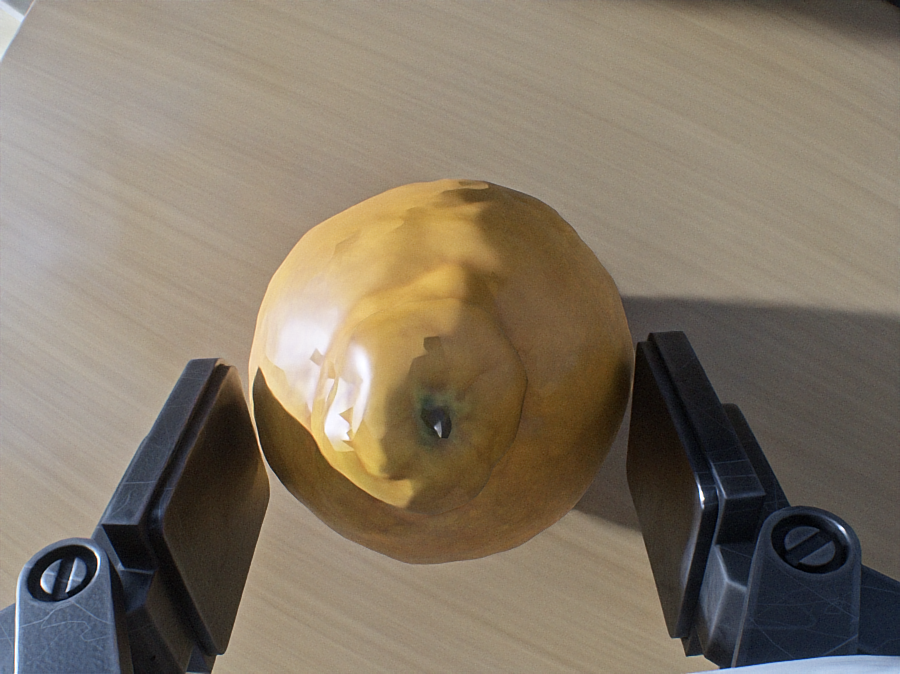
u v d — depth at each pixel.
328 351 0.098
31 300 0.176
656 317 0.159
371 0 0.171
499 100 0.166
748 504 0.077
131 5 0.179
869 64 0.157
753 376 0.155
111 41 0.179
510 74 0.166
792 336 0.155
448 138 0.166
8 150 0.180
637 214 0.161
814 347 0.154
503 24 0.167
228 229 0.171
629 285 0.160
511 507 0.102
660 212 0.160
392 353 0.083
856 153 0.156
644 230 0.160
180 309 0.171
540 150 0.164
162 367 0.170
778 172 0.158
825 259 0.155
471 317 0.086
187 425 0.097
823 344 0.154
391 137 0.168
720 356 0.156
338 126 0.170
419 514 0.098
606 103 0.163
